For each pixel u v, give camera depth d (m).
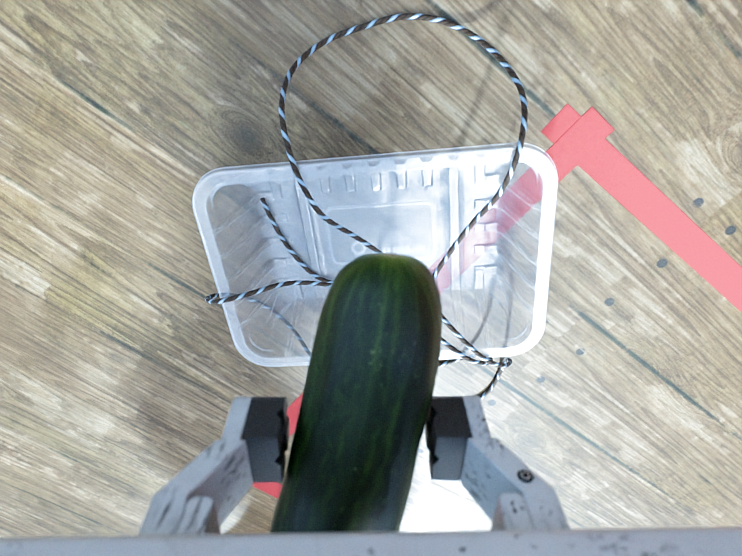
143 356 0.382
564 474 0.426
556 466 0.421
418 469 0.432
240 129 0.289
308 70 0.270
